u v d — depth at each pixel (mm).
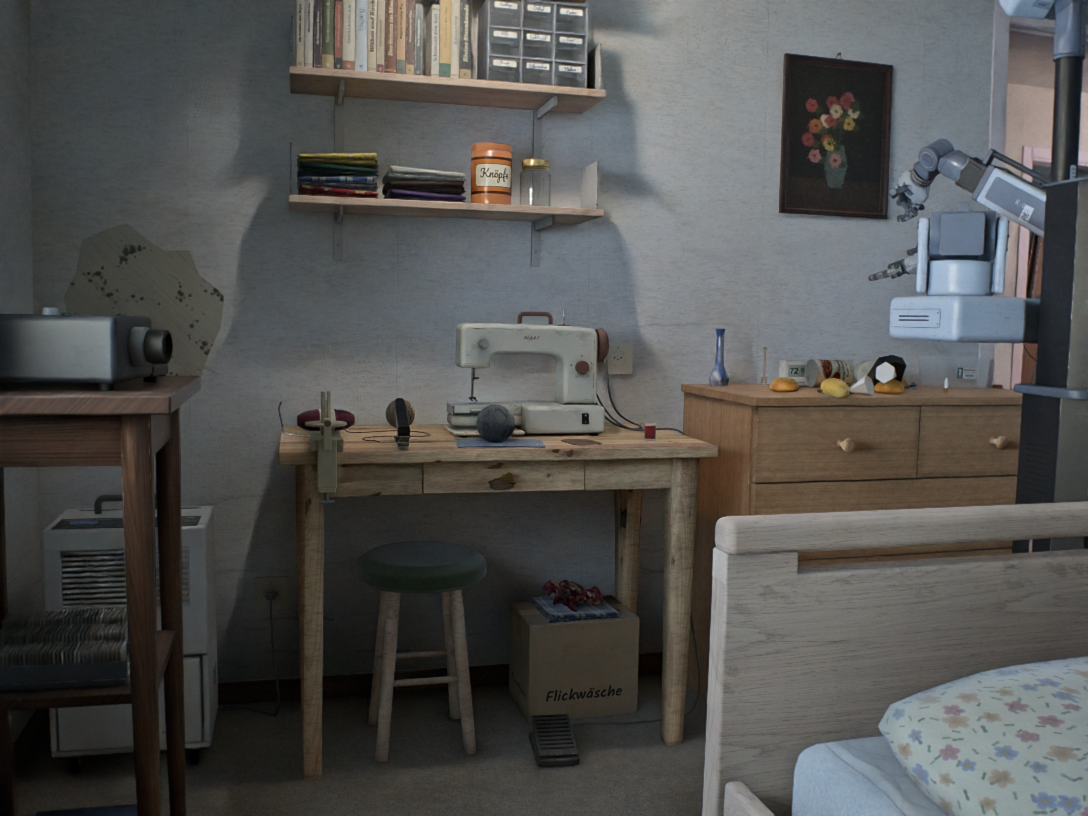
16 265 2190
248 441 2497
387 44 2309
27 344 1399
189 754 2174
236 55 2401
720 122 2744
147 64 2350
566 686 2488
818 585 1201
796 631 1199
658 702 2620
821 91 2807
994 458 2531
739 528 1163
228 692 2530
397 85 2340
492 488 2188
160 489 1747
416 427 2507
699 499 2667
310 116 2461
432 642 2671
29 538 2292
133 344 1459
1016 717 1010
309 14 2257
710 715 1207
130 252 2380
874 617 1227
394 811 2006
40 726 2312
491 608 2705
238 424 2486
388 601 2233
